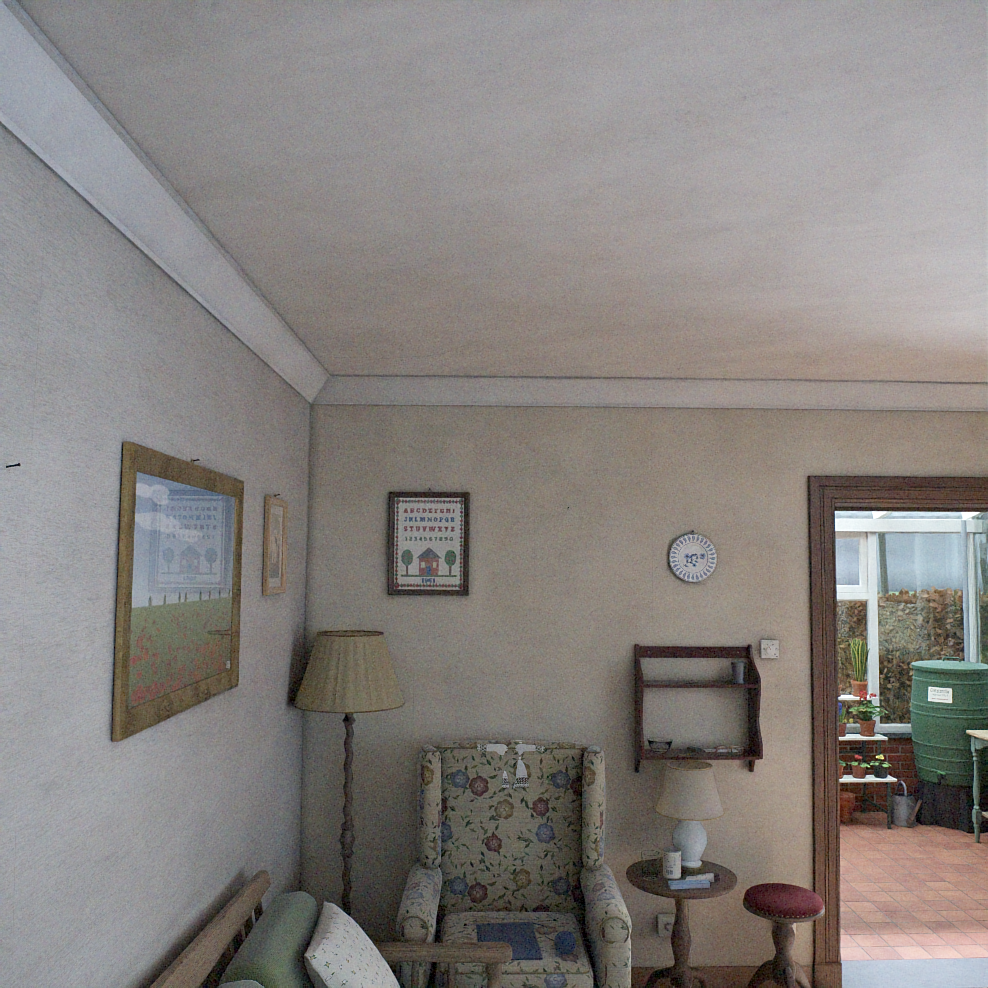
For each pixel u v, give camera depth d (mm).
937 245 2290
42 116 1518
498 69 1500
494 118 1668
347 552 3982
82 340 1776
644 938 3854
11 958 1505
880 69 1479
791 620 3972
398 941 3044
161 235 2085
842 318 2981
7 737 1503
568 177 1922
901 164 1831
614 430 4036
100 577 1870
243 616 2964
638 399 4022
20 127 1499
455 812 3659
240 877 2929
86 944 1795
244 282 2616
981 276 2527
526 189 1986
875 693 6840
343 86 1556
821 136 1719
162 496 2205
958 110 1606
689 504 4012
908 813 6336
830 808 3889
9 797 1507
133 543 2000
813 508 3994
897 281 2586
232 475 2827
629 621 3967
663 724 3931
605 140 1751
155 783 2182
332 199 2046
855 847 5864
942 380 3936
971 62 1449
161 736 2223
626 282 2632
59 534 1689
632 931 3856
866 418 4050
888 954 4204
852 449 4038
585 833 3511
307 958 2430
